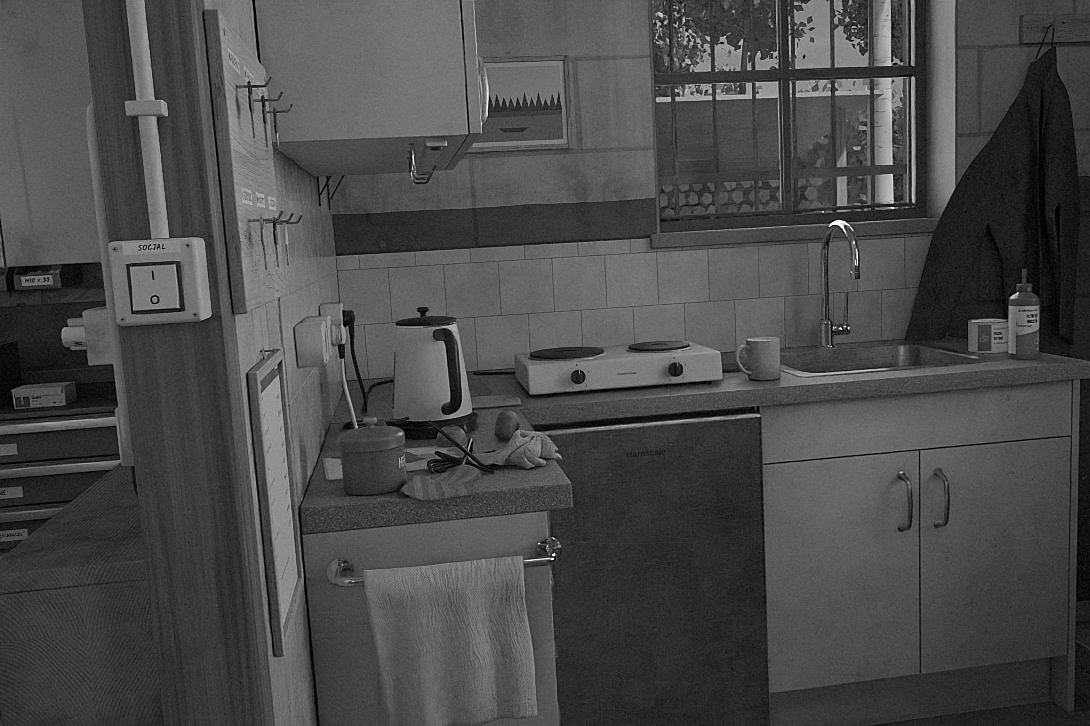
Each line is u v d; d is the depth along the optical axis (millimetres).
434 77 1378
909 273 2869
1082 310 2973
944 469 2324
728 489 2203
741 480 2205
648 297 2757
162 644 981
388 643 1383
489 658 1408
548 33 2629
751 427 2193
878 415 2280
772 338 2327
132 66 910
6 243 1005
